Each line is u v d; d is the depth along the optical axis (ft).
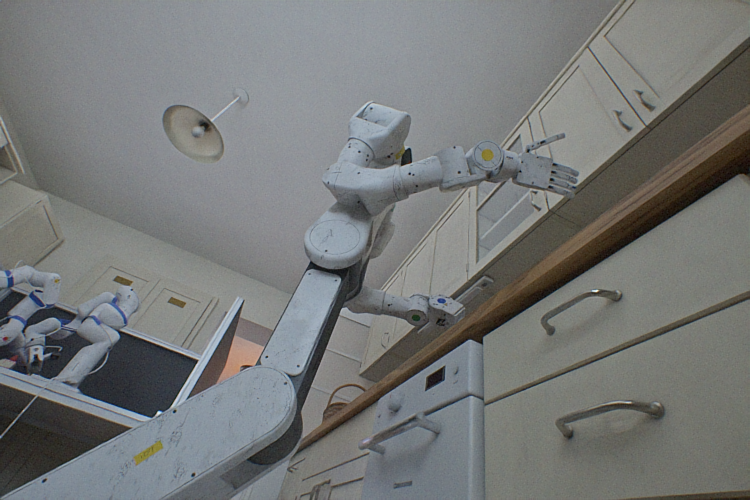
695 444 1.010
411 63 6.124
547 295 1.937
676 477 1.018
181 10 6.317
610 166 3.249
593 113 3.746
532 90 6.017
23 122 9.125
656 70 3.130
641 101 2.974
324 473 4.094
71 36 7.131
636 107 3.153
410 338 6.152
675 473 1.024
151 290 10.184
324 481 3.772
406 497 2.152
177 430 1.855
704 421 1.014
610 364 1.361
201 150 6.411
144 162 9.214
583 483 1.259
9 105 8.812
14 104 8.753
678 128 2.904
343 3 5.703
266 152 8.143
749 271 1.071
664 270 1.324
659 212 1.447
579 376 1.467
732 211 1.191
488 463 1.734
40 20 7.029
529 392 1.687
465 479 1.735
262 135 7.835
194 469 1.737
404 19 5.679
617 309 1.438
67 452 7.491
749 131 1.176
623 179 3.310
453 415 2.067
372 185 2.823
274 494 6.206
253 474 2.163
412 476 2.192
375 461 2.785
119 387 8.217
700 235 1.255
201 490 1.810
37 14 6.953
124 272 10.196
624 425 1.215
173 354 9.072
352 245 2.817
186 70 7.120
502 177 2.823
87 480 1.684
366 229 2.966
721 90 2.658
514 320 2.035
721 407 0.992
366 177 2.858
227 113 7.627
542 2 5.155
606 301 1.504
